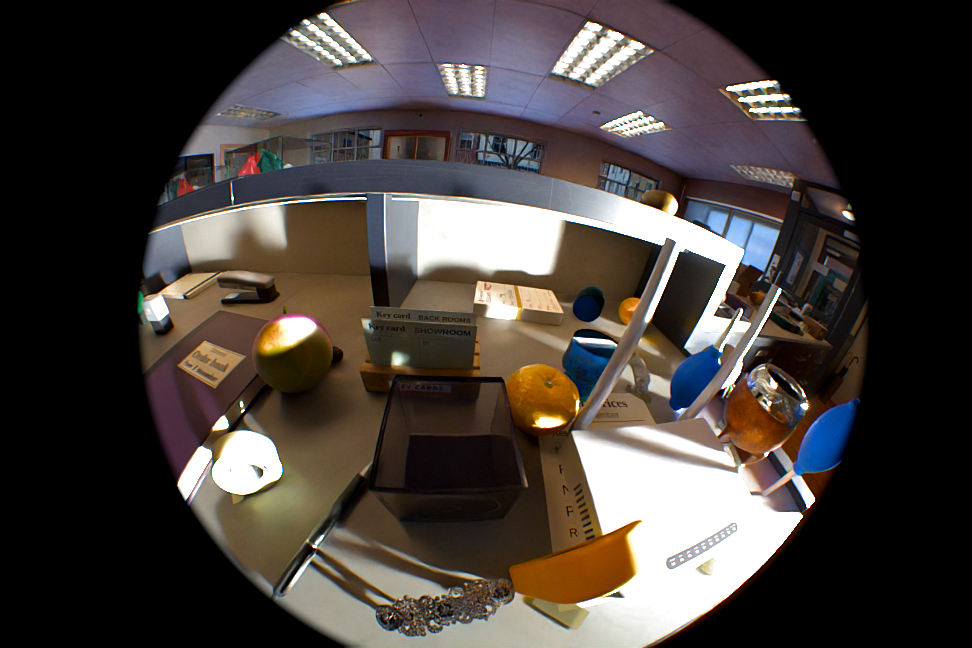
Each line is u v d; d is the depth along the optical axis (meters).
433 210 0.401
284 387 0.158
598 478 0.140
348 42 0.969
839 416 0.069
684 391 0.222
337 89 1.814
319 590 0.061
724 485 0.124
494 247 0.451
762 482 0.143
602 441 0.168
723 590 0.062
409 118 3.142
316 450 0.147
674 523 0.105
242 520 0.072
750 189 2.396
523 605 0.083
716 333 0.395
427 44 1.182
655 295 0.116
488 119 3.317
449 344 0.212
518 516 0.140
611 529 0.107
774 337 0.469
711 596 0.062
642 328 0.128
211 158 1.547
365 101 2.437
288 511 0.098
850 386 1.047
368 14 0.630
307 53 0.854
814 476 0.652
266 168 0.843
